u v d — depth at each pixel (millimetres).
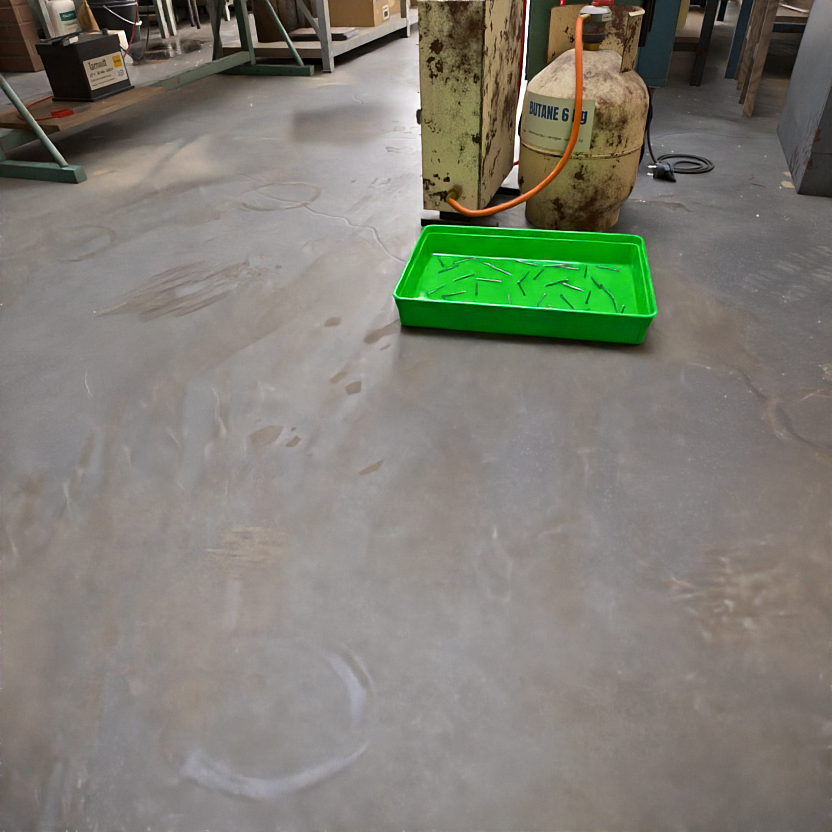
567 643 606
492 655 599
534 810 493
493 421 870
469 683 578
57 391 963
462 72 1154
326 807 501
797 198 1470
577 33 1133
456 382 943
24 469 827
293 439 855
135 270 1287
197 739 546
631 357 978
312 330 1075
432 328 1066
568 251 1226
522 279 1179
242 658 605
